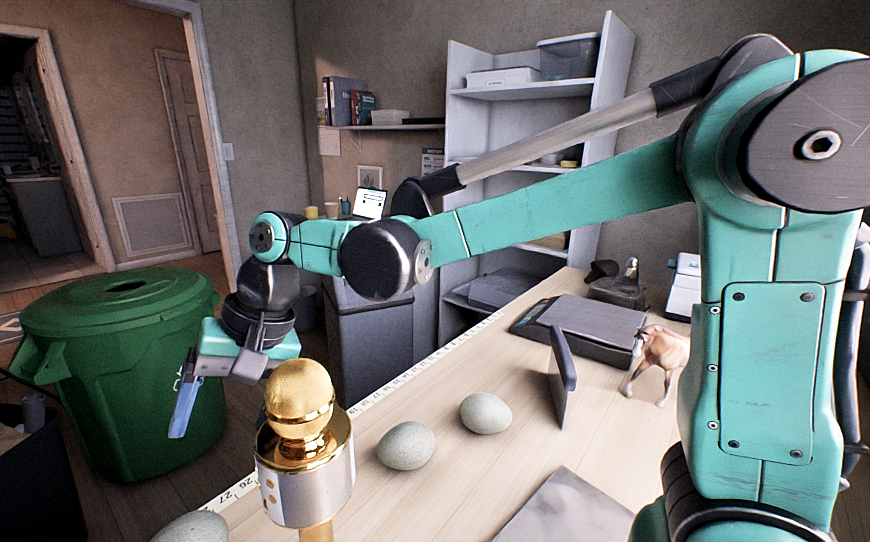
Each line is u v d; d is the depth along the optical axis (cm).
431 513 43.6
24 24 290.8
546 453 52.3
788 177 12.3
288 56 286.7
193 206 412.7
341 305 153.4
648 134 158.9
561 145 22.6
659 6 146.1
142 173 370.2
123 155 355.7
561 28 169.6
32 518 106.7
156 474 147.5
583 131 21.7
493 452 52.3
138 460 142.7
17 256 416.0
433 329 225.3
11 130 529.6
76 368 123.7
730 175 13.9
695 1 139.4
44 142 455.5
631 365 73.6
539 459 51.3
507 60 186.9
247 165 282.0
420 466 49.8
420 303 208.6
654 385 67.6
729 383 17.2
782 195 12.5
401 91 236.5
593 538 39.9
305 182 323.9
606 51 129.4
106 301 128.7
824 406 16.0
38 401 106.1
